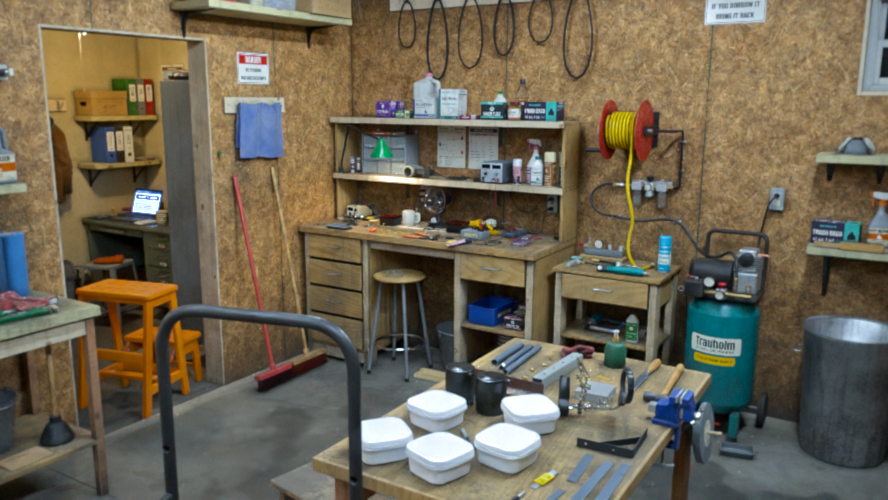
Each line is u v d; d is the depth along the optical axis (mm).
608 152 4171
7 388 3211
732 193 4053
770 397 4123
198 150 4330
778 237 3967
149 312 4054
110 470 3521
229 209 4446
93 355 3179
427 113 4752
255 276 4480
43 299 3180
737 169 4020
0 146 3152
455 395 2196
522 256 4095
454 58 4818
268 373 4463
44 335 2989
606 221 4456
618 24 4229
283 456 3665
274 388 4525
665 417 2165
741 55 3917
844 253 3599
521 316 4320
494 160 4656
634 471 1891
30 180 3413
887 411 3517
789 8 3764
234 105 4369
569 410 2261
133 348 4515
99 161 6124
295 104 4827
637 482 1886
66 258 6089
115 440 3829
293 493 2360
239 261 4558
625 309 4484
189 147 4597
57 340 3038
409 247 4549
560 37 4421
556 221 4627
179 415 4134
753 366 3829
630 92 4256
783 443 3827
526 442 1896
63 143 5799
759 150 3946
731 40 3931
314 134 5011
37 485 3382
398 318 5065
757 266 3773
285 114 4759
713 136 4057
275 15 4203
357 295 4782
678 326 4330
